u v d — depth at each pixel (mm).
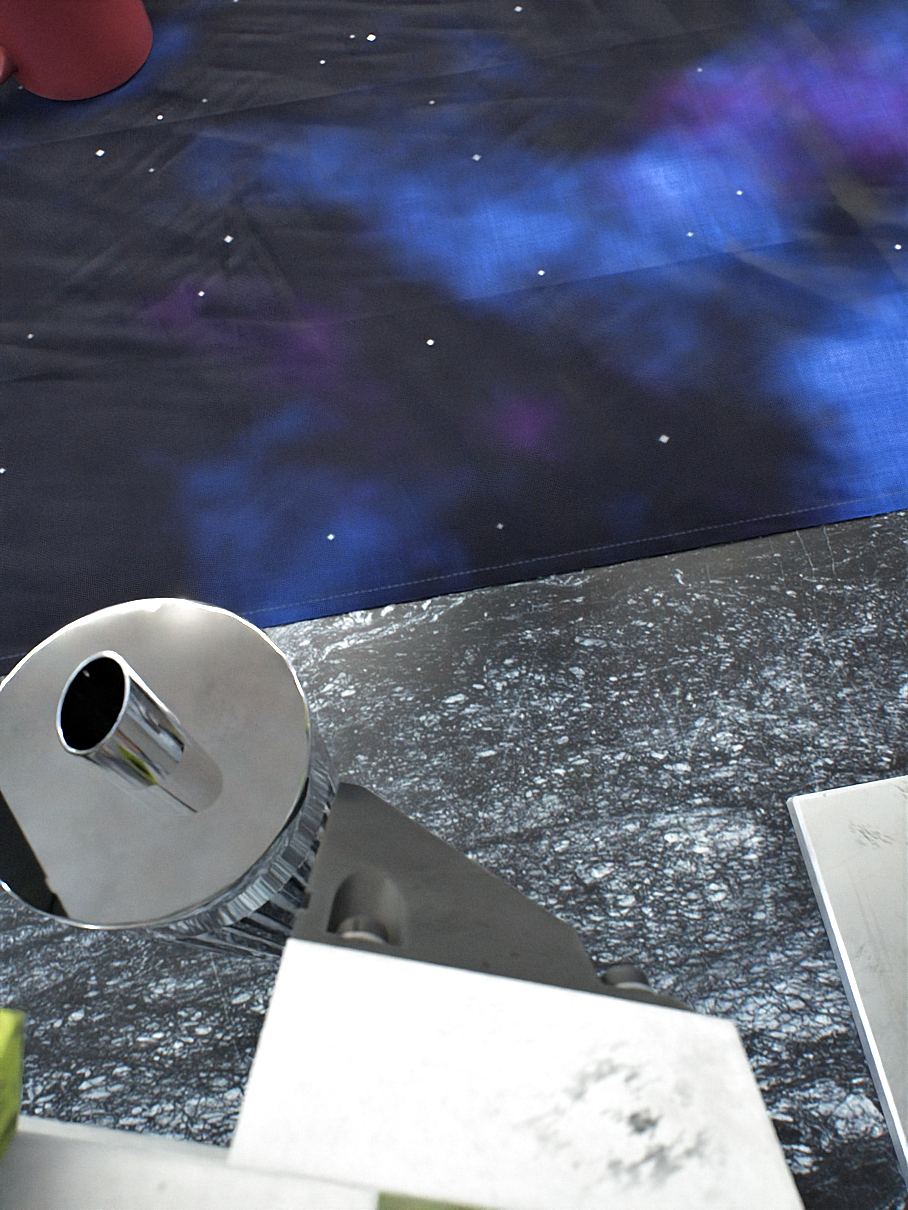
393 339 376
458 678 323
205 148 419
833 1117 270
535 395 363
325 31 443
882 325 367
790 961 285
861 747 308
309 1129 57
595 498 345
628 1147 61
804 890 293
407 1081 62
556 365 368
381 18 444
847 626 324
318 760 129
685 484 346
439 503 347
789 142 404
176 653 126
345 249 394
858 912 280
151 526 349
